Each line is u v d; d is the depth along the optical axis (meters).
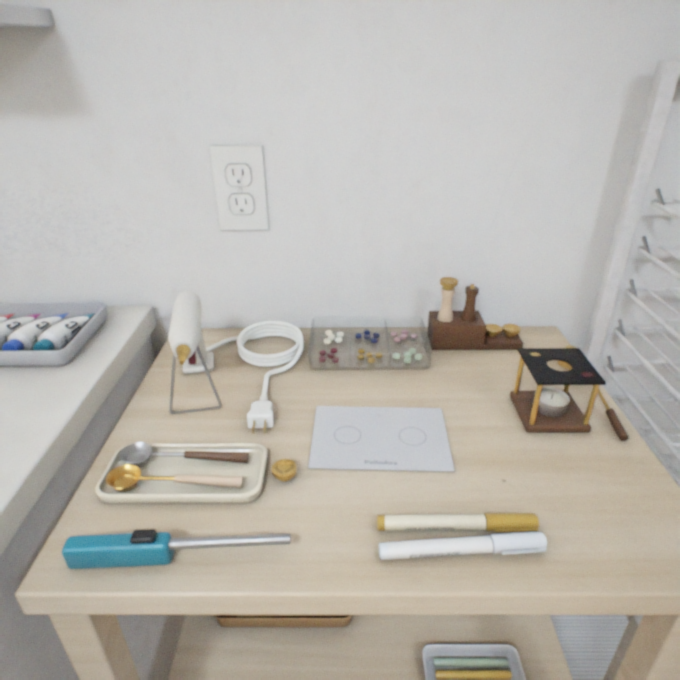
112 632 0.488
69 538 0.427
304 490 0.506
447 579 0.420
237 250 0.749
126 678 0.519
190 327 0.574
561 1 0.597
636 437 0.569
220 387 0.660
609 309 0.743
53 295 0.787
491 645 0.709
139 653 0.750
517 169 0.690
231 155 0.680
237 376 0.682
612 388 0.865
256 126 0.666
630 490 0.501
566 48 0.620
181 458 0.541
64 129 0.669
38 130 0.670
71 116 0.661
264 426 0.571
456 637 0.739
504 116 0.658
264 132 0.669
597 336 0.765
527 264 0.757
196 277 0.771
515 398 0.617
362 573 0.425
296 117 0.660
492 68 0.631
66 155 0.685
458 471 0.526
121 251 0.751
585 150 0.678
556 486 0.507
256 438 0.573
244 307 0.795
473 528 0.454
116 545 0.421
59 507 0.543
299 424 0.594
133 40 0.619
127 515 0.481
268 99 0.650
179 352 0.547
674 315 0.797
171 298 0.788
